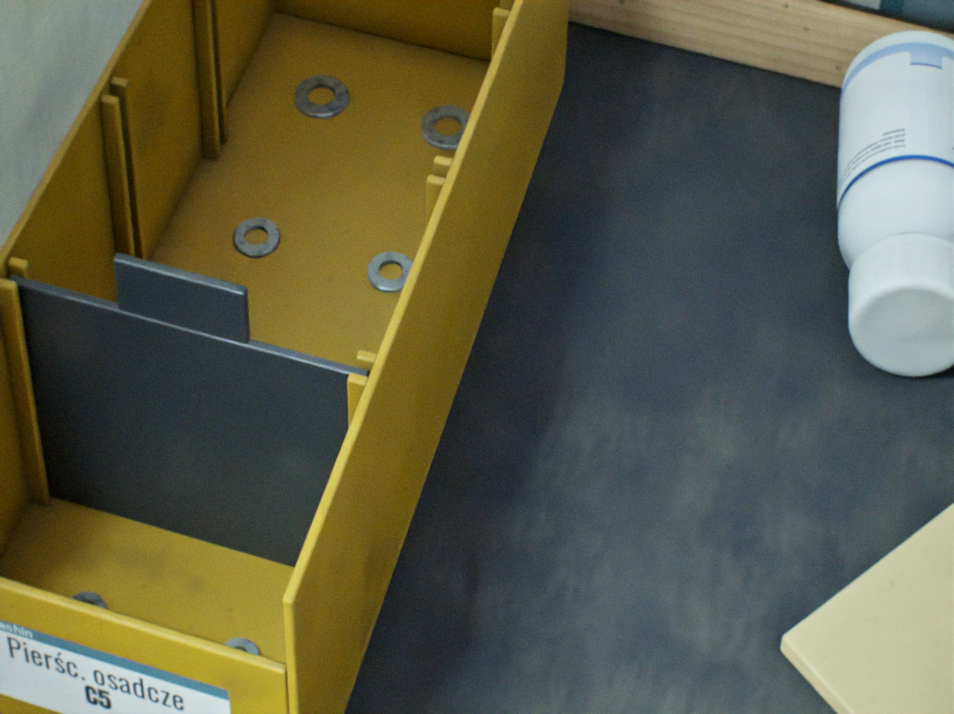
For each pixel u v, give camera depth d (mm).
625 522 648
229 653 537
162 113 695
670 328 702
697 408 679
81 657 556
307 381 577
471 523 646
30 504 641
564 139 761
